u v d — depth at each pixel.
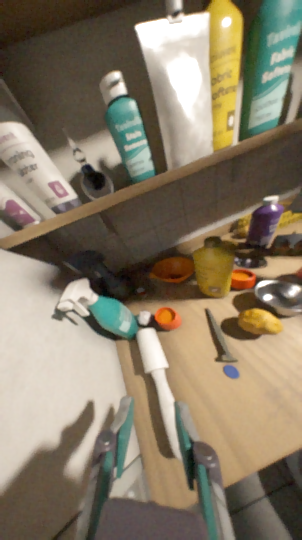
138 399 0.262
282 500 0.491
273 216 0.396
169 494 0.175
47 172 0.242
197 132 0.245
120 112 0.226
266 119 0.301
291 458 0.473
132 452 0.198
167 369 0.286
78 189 0.379
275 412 0.199
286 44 0.235
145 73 0.286
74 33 0.235
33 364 0.159
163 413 0.215
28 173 0.234
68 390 0.175
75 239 0.464
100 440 0.086
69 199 0.279
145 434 0.223
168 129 0.240
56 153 0.321
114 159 0.361
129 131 0.244
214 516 0.056
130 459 0.188
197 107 0.228
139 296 0.499
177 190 0.464
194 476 0.083
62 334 0.228
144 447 0.212
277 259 0.430
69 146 0.320
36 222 0.291
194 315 0.366
